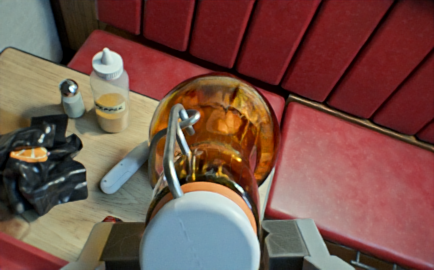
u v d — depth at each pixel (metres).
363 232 1.016
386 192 1.097
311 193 1.044
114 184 0.617
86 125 0.692
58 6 1.376
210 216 0.068
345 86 1.122
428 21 0.894
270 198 1.014
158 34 1.162
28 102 0.692
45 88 0.714
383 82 1.072
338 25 0.968
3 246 0.550
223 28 1.076
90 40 1.162
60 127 0.636
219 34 1.097
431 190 1.134
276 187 1.032
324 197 1.046
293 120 1.163
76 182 0.620
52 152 0.606
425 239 1.044
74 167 0.628
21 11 1.195
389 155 1.170
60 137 0.627
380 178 1.118
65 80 0.631
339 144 1.152
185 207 0.068
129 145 0.689
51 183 0.584
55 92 0.714
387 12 0.924
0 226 0.574
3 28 1.139
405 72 1.025
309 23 1.004
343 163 1.119
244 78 1.308
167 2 1.058
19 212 0.566
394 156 1.172
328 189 1.062
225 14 1.037
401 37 0.946
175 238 0.068
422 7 0.872
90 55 1.131
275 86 1.319
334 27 0.976
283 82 1.185
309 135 1.146
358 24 0.950
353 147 1.157
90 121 0.698
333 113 1.223
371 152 1.162
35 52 1.358
